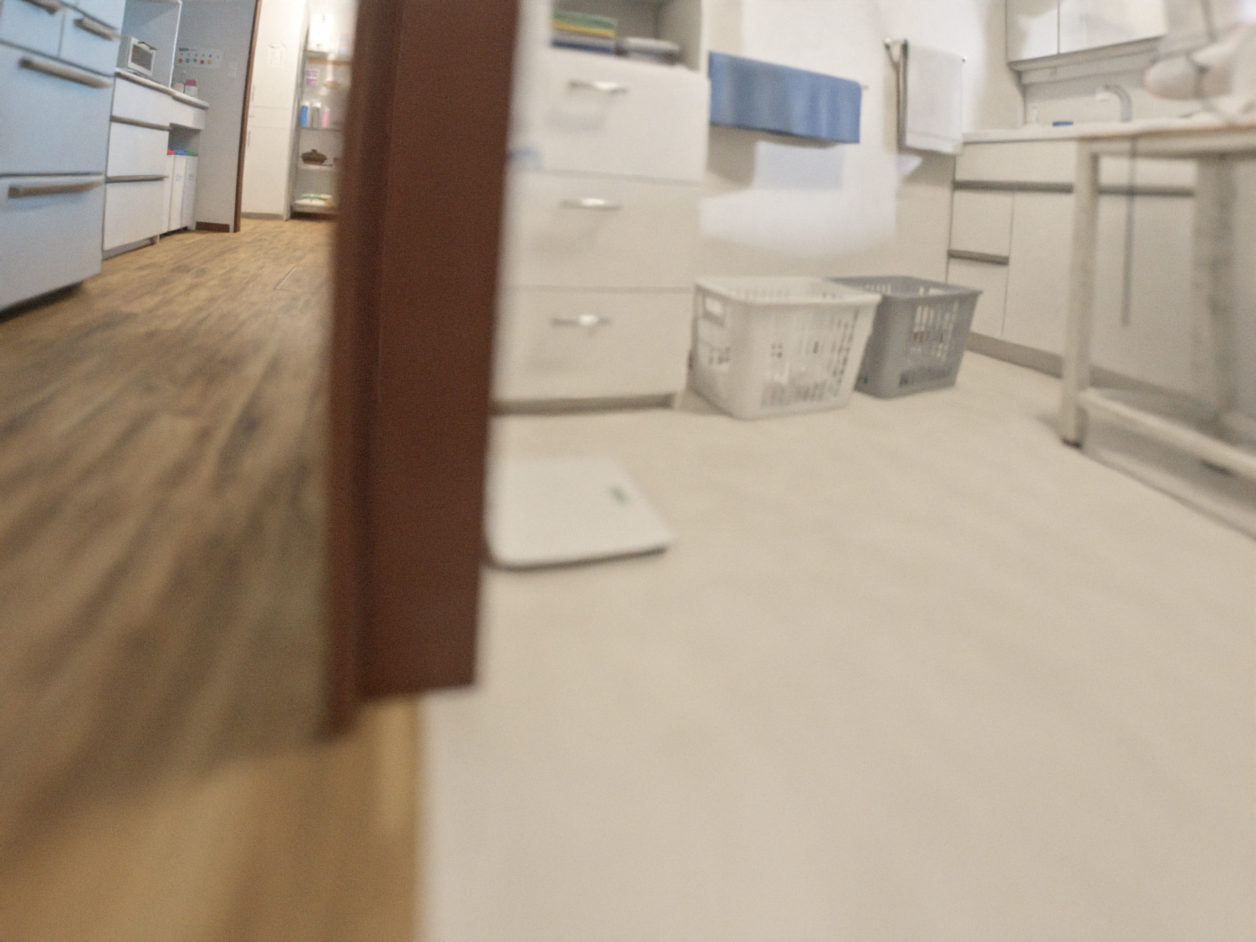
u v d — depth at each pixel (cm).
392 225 47.1
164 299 185.7
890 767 44.6
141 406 101.8
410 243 47.4
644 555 74.1
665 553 74.6
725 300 133.2
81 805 39.0
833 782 42.9
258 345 153.6
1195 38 102.6
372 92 43.7
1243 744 54.1
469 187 48.6
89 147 173.3
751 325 124.5
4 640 50.0
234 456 90.1
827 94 169.0
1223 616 68.8
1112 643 60.8
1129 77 176.6
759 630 58.2
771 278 159.7
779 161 175.2
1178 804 47.7
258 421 105.9
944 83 185.6
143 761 41.0
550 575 68.9
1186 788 49.0
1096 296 144.9
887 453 105.5
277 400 118.0
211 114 380.3
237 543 66.9
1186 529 85.0
